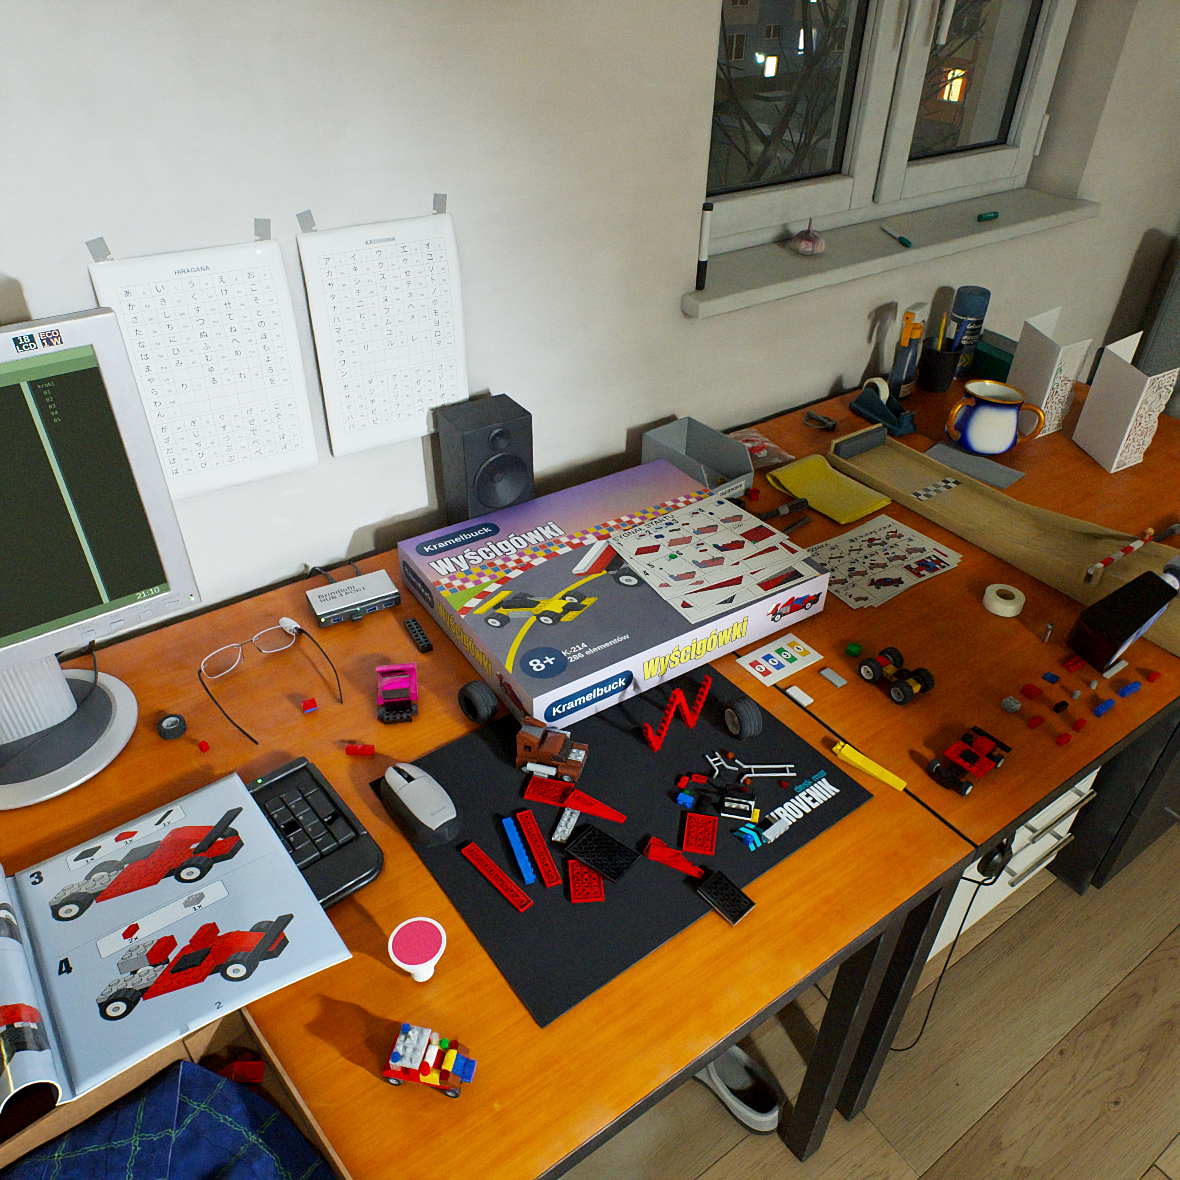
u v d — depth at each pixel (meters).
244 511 1.250
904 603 1.294
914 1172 1.385
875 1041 1.294
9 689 1.002
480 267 1.272
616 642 1.105
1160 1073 1.508
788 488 1.519
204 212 1.037
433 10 1.070
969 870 1.439
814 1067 1.254
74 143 0.936
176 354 1.083
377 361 1.237
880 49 1.629
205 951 0.795
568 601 1.170
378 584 1.272
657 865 0.932
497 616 1.144
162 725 1.067
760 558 1.249
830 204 1.749
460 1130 0.732
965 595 1.311
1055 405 1.678
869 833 0.972
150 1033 0.727
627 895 0.904
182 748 1.055
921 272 1.848
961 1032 1.558
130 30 0.916
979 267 1.955
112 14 0.902
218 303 1.082
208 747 1.053
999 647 1.220
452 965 0.845
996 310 2.076
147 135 0.969
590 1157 1.395
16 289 0.970
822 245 1.665
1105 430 1.607
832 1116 1.447
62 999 0.760
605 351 1.476
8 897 0.838
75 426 0.887
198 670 1.120
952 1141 1.420
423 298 1.227
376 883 0.914
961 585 1.330
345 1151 0.719
